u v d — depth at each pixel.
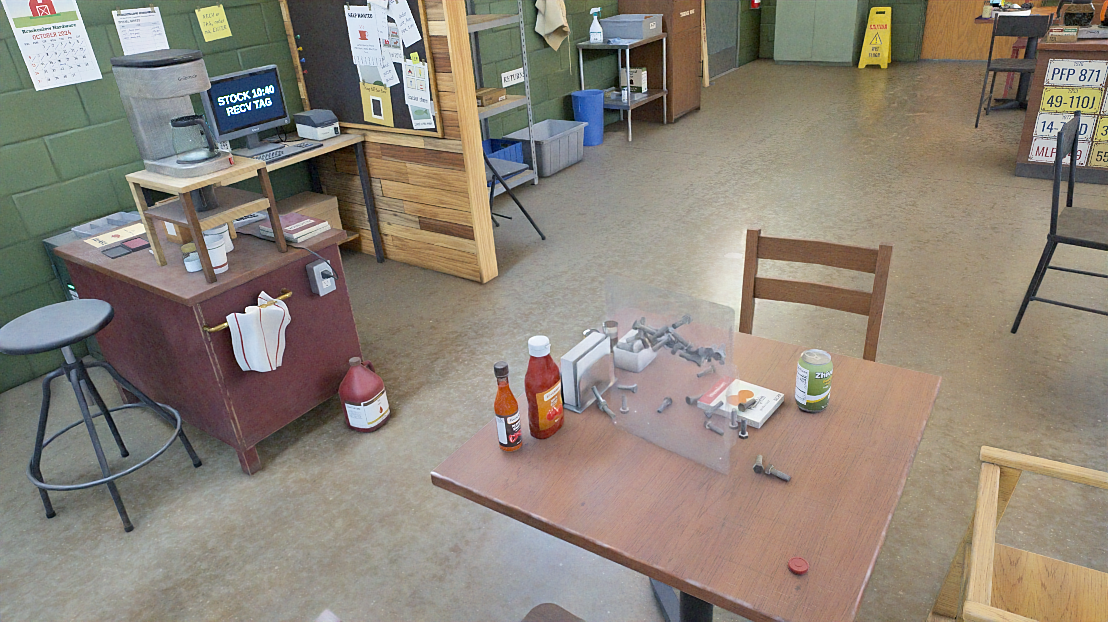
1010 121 5.927
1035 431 2.526
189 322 2.395
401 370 3.219
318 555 2.274
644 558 1.172
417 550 2.259
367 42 3.687
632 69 6.549
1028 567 1.382
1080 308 2.893
